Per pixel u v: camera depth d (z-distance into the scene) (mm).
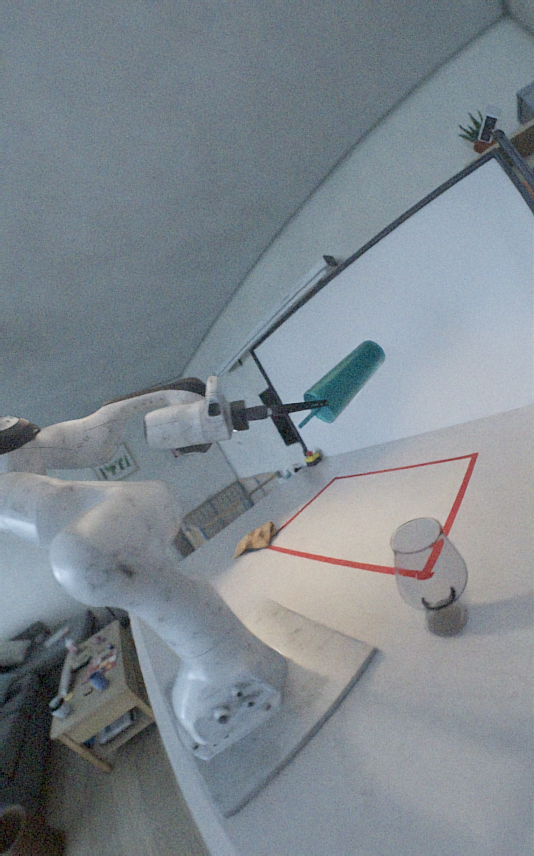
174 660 511
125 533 263
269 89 570
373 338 1060
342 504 904
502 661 213
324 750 220
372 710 249
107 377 2393
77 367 1862
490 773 112
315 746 230
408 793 133
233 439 3522
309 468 1559
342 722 250
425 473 776
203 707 277
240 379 2803
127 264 1208
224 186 1020
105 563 225
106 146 545
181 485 3479
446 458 779
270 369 1593
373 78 582
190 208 1065
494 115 226
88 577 213
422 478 760
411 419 1106
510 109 474
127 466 3127
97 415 512
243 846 119
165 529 342
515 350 693
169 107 515
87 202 719
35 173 477
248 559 868
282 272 1812
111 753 906
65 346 1516
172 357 2951
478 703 187
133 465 3171
